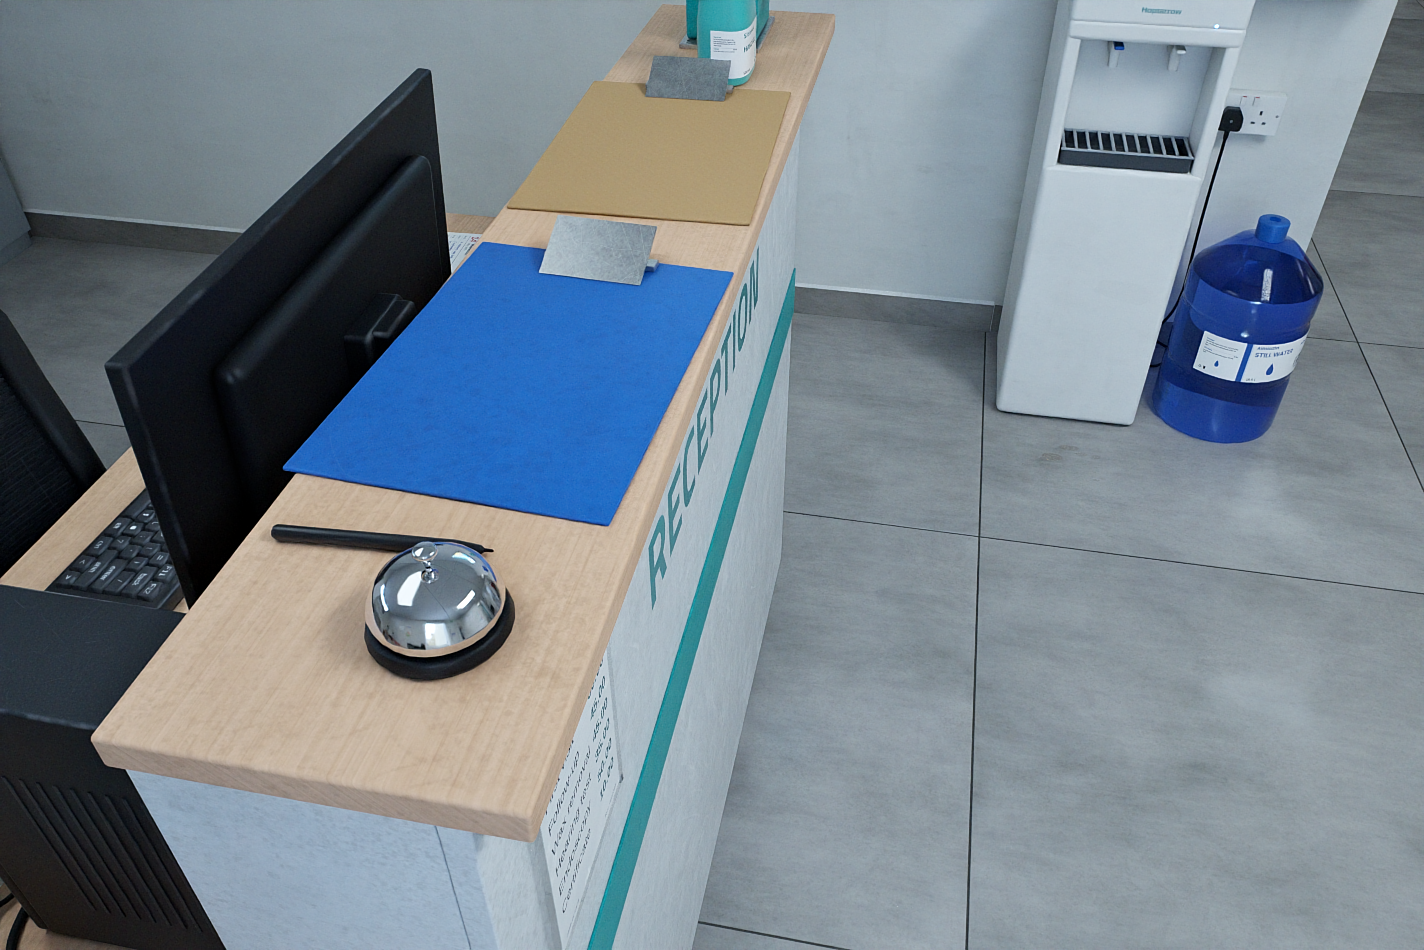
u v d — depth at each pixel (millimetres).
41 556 1177
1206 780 1829
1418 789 1814
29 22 2893
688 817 1343
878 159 2669
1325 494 2386
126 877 757
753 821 1773
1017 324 2452
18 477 1271
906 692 1974
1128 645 2057
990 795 1809
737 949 1610
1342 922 1638
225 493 845
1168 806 1792
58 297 3049
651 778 1053
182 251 3250
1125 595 2156
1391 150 3768
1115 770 1845
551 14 2608
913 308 2892
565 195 1061
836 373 2749
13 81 3014
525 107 2766
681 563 1086
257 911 688
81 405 2658
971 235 2743
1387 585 2174
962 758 1865
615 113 1218
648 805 1055
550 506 712
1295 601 2142
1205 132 2123
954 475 2441
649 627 971
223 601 653
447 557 615
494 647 615
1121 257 2307
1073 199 2251
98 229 3262
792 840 1747
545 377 824
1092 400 2533
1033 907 1658
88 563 1140
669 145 1150
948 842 1743
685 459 1036
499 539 693
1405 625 2093
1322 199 2521
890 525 2317
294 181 3035
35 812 725
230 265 805
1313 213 2545
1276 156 2483
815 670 2014
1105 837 1749
